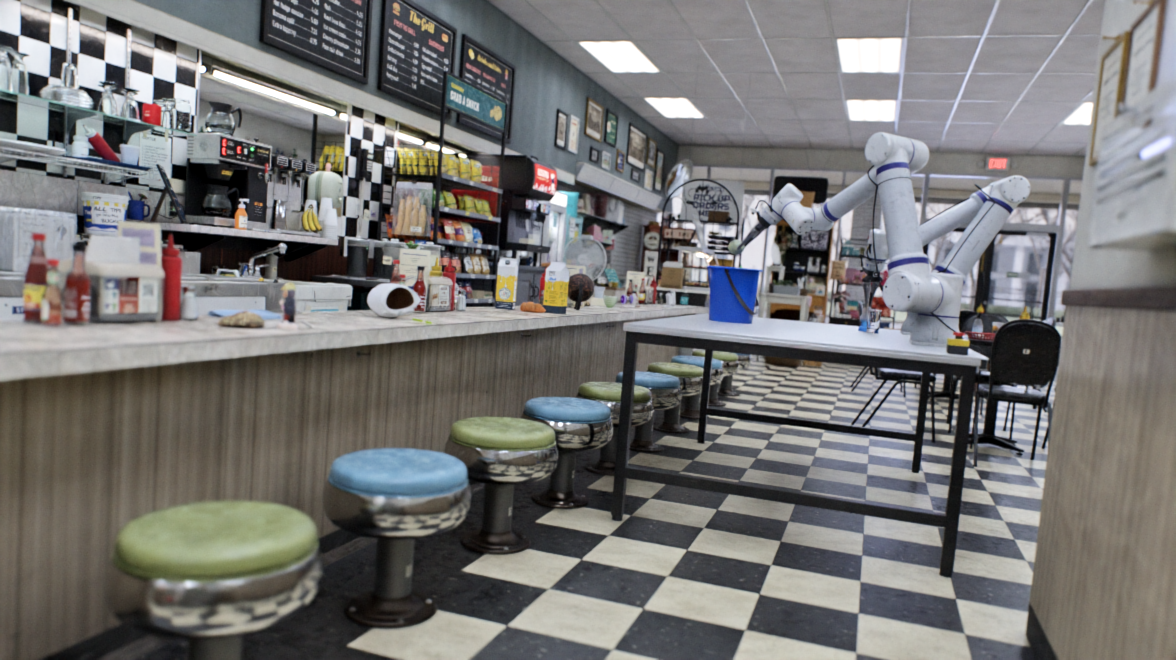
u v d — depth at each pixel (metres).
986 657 2.345
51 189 3.850
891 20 6.765
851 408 7.206
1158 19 1.813
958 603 2.747
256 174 4.732
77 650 1.836
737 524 3.449
